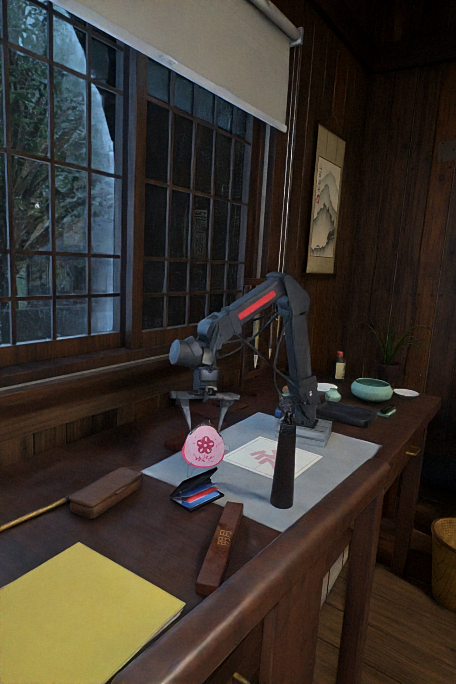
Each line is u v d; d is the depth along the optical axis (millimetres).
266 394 1737
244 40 1552
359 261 2818
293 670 534
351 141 2566
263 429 1367
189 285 1639
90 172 1281
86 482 998
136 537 815
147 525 853
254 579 427
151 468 1076
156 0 1211
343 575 1888
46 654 563
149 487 992
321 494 1000
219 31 1437
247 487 1012
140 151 1354
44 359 1243
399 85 2574
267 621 479
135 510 900
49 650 568
